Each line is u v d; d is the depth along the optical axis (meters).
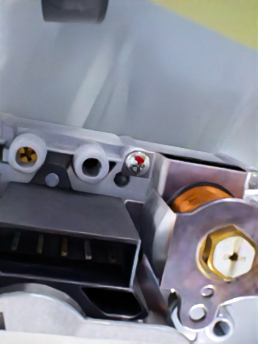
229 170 0.106
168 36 0.144
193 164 0.104
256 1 0.145
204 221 0.088
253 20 0.146
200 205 0.088
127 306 0.092
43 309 0.078
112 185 0.114
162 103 0.148
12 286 0.082
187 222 0.088
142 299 0.090
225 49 0.147
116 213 0.098
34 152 0.109
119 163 0.113
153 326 0.082
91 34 0.140
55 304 0.078
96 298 0.090
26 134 0.108
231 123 0.154
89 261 0.095
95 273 0.090
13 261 0.088
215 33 0.146
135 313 0.088
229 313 0.123
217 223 0.089
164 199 0.105
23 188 0.104
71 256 0.094
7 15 0.135
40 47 0.139
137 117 0.148
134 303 0.092
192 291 0.092
